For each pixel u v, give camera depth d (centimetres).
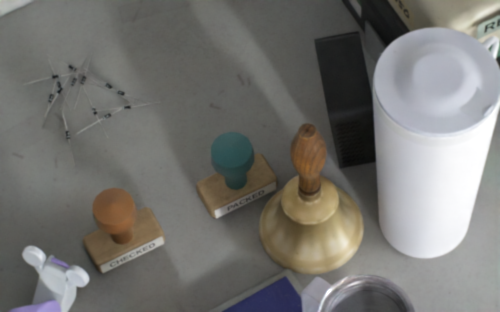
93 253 111.2
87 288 112.2
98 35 123.9
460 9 103.2
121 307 111.2
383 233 112.0
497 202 113.7
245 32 123.1
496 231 112.5
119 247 111.3
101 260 110.9
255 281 111.6
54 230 114.9
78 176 117.2
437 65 94.4
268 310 108.8
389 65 95.4
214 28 123.5
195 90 120.5
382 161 100.8
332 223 109.3
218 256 112.9
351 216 112.3
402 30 111.2
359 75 108.8
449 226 106.4
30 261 108.0
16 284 112.7
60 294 108.1
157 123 119.2
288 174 116.1
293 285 110.0
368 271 111.5
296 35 122.6
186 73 121.4
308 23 123.2
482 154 98.3
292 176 116.0
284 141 117.6
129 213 107.1
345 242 111.4
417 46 96.0
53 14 125.3
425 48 95.6
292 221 108.6
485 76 94.5
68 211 115.6
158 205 115.4
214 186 113.5
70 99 120.9
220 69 121.4
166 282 112.1
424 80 93.9
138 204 115.6
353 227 112.1
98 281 112.4
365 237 112.9
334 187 109.3
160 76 121.4
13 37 124.4
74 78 121.4
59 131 119.4
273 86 120.3
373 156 114.2
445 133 92.6
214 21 123.9
